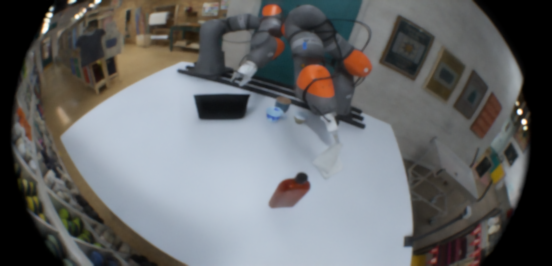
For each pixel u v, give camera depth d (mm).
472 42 687
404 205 601
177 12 3632
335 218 536
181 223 425
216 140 735
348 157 804
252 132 819
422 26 1002
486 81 820
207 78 1159
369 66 787
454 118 1424
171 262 756
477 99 1053
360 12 1211
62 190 388
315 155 776
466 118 1309
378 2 1057
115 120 678
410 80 1469
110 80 2152
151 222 391
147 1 3422
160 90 965
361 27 1329
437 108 1491
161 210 437
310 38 597
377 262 379
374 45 1405
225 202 524
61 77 2230
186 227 419
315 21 623
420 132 1795
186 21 3844
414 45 1189
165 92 956
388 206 594
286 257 402
